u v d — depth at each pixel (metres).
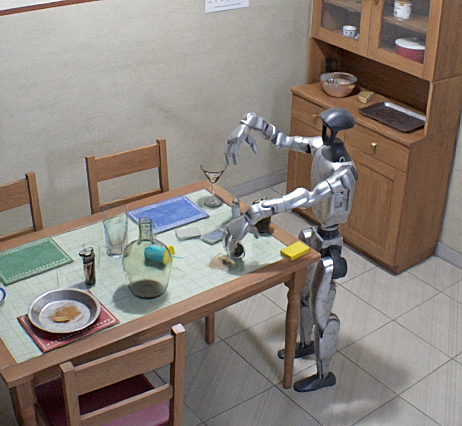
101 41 3.782
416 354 3.425
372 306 3.790
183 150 4.396
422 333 3.581
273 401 3.085
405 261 4.089
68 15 3.602
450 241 4.180
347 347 3.462
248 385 3.175
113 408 2.111
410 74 4.134
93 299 2.467
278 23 4.571
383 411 3.050
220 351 3.385
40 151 3.742
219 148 4.584
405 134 3.794
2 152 3.590
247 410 3.022
